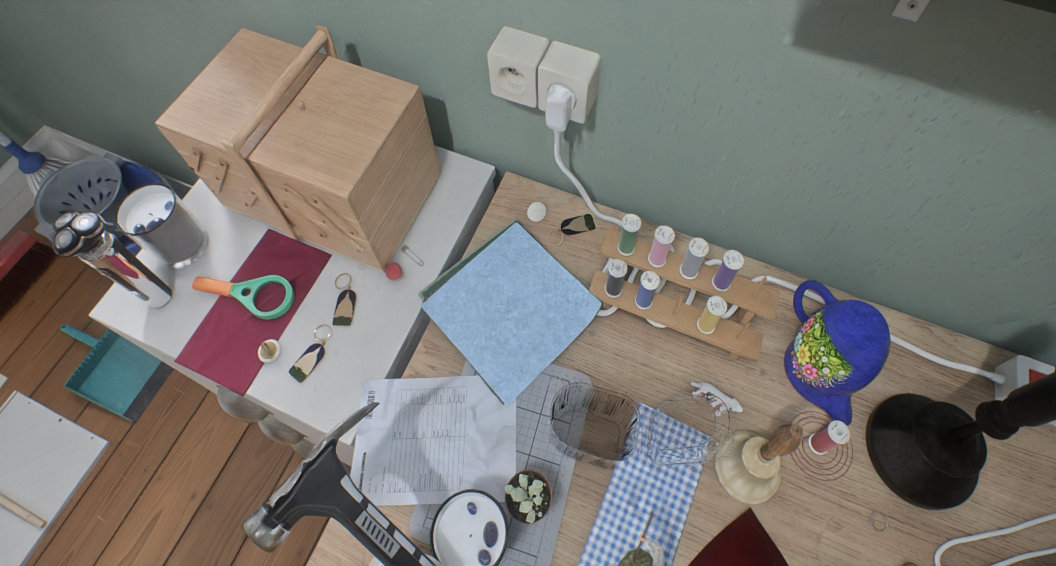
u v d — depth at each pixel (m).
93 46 1.173
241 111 0.710
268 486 1.375
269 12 0.843
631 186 0.823
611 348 0.745
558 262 0.804
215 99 0.720
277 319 0.766
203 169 0.762
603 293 0.760
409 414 0.706
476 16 0.685
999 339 0.759
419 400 0.714
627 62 0.648
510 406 0.707
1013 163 0.552
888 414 0.678
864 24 0.505
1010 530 0.633
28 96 1.594
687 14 0.569
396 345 0.750
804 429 0.693
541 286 0.779
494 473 0.669
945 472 0.607
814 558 0.626
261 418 0.801
